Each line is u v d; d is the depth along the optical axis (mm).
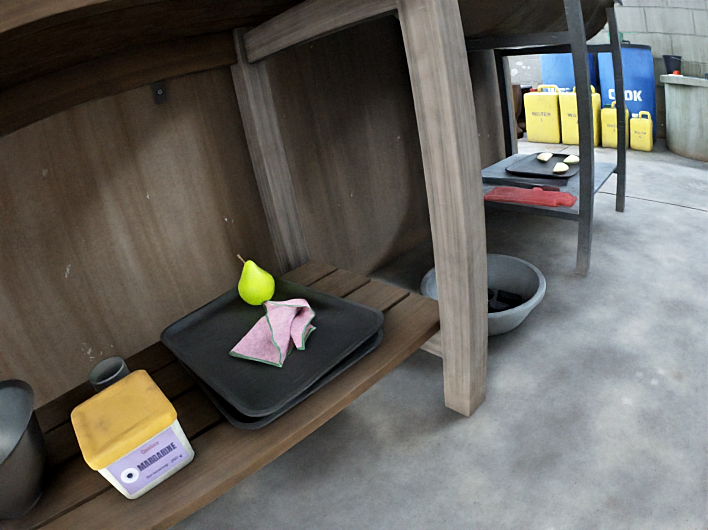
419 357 877
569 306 918
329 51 1005
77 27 371
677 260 968
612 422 571
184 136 801
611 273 1003
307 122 1015
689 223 1161
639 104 2279
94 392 606
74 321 703
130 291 786
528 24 872
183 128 795
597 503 444
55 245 650
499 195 1146
